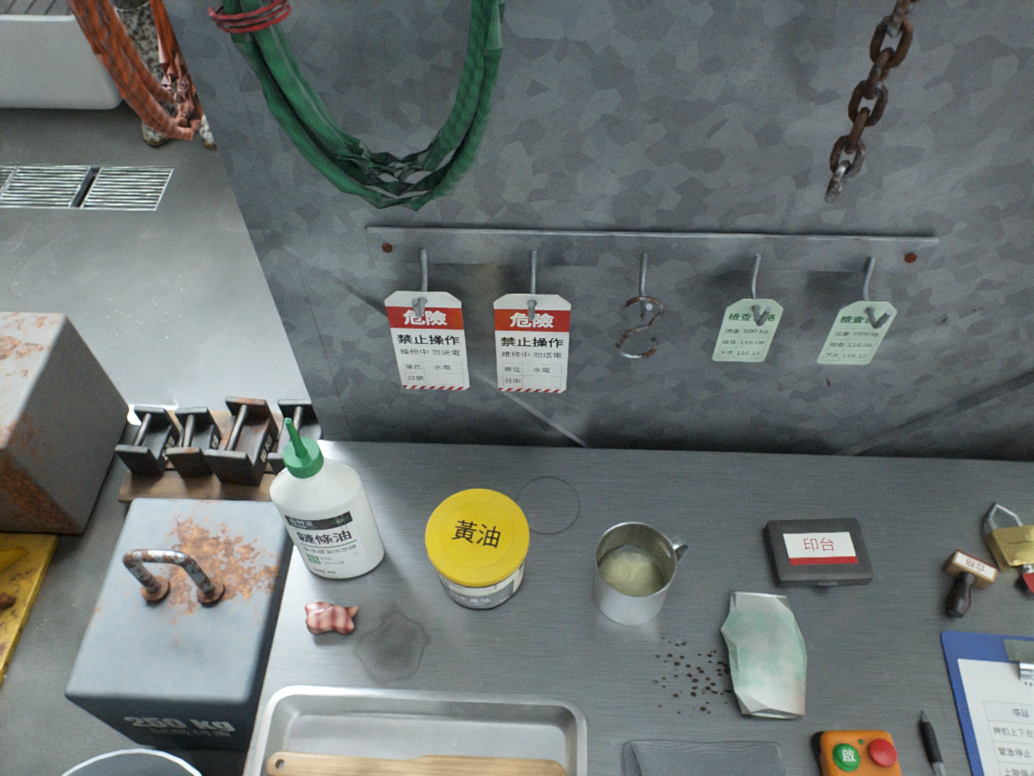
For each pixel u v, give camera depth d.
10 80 2.726
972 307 0.797
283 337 2.203
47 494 1.699
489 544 0.823
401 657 0.844
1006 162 0.662
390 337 0.874
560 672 0.833
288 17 0.590
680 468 0.969
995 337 0.831
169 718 1.394
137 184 2.582
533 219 0.732
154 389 2.108
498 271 0.787
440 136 0.576
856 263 0.745
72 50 2.625
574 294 0.808
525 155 0.677
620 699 0.816
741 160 0.671
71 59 2.651
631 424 0.985
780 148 0.660
